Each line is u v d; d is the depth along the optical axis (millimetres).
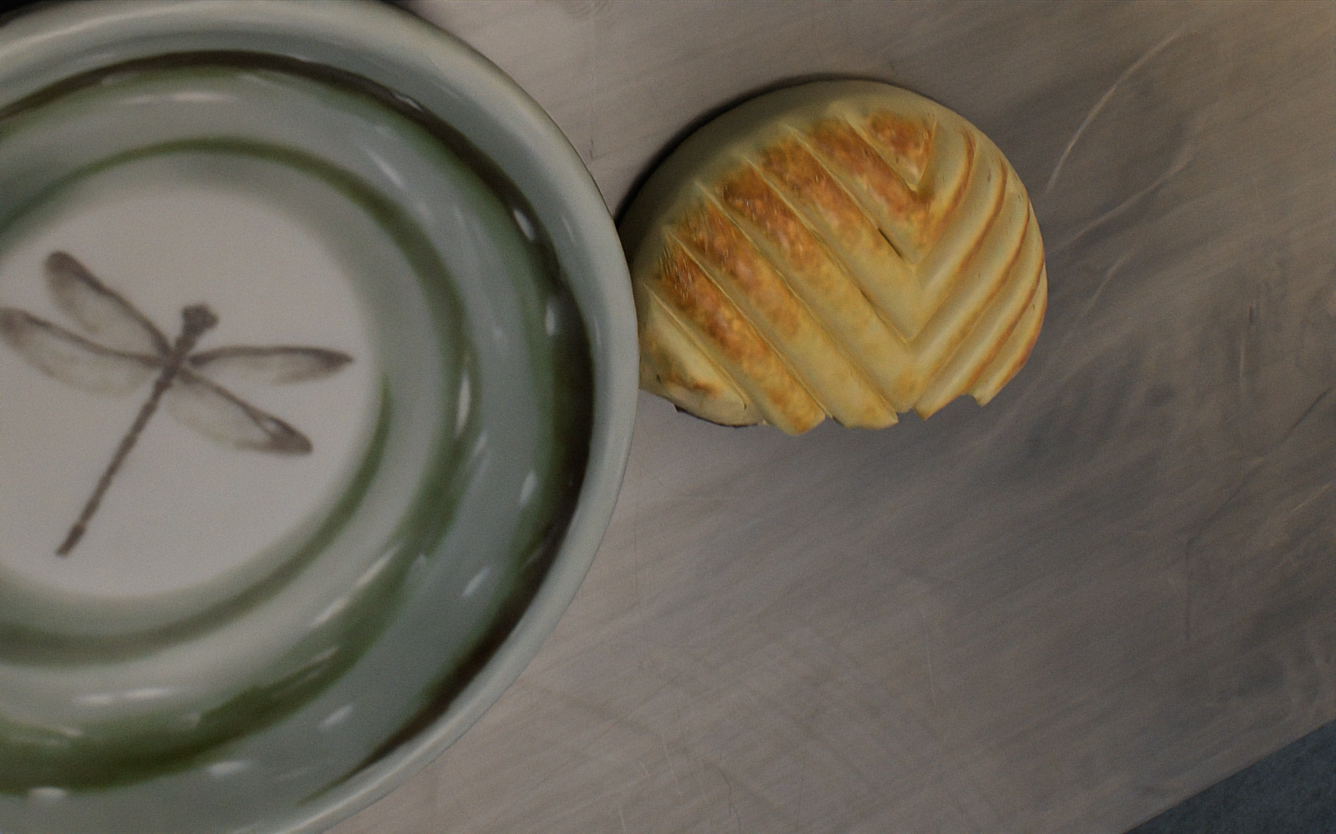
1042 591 257
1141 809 278
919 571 247
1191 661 273
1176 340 252
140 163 181
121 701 196
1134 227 243
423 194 191
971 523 248
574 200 183
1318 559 276
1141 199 242
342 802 194
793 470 234
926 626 251
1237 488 265
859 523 241
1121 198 241
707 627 237
